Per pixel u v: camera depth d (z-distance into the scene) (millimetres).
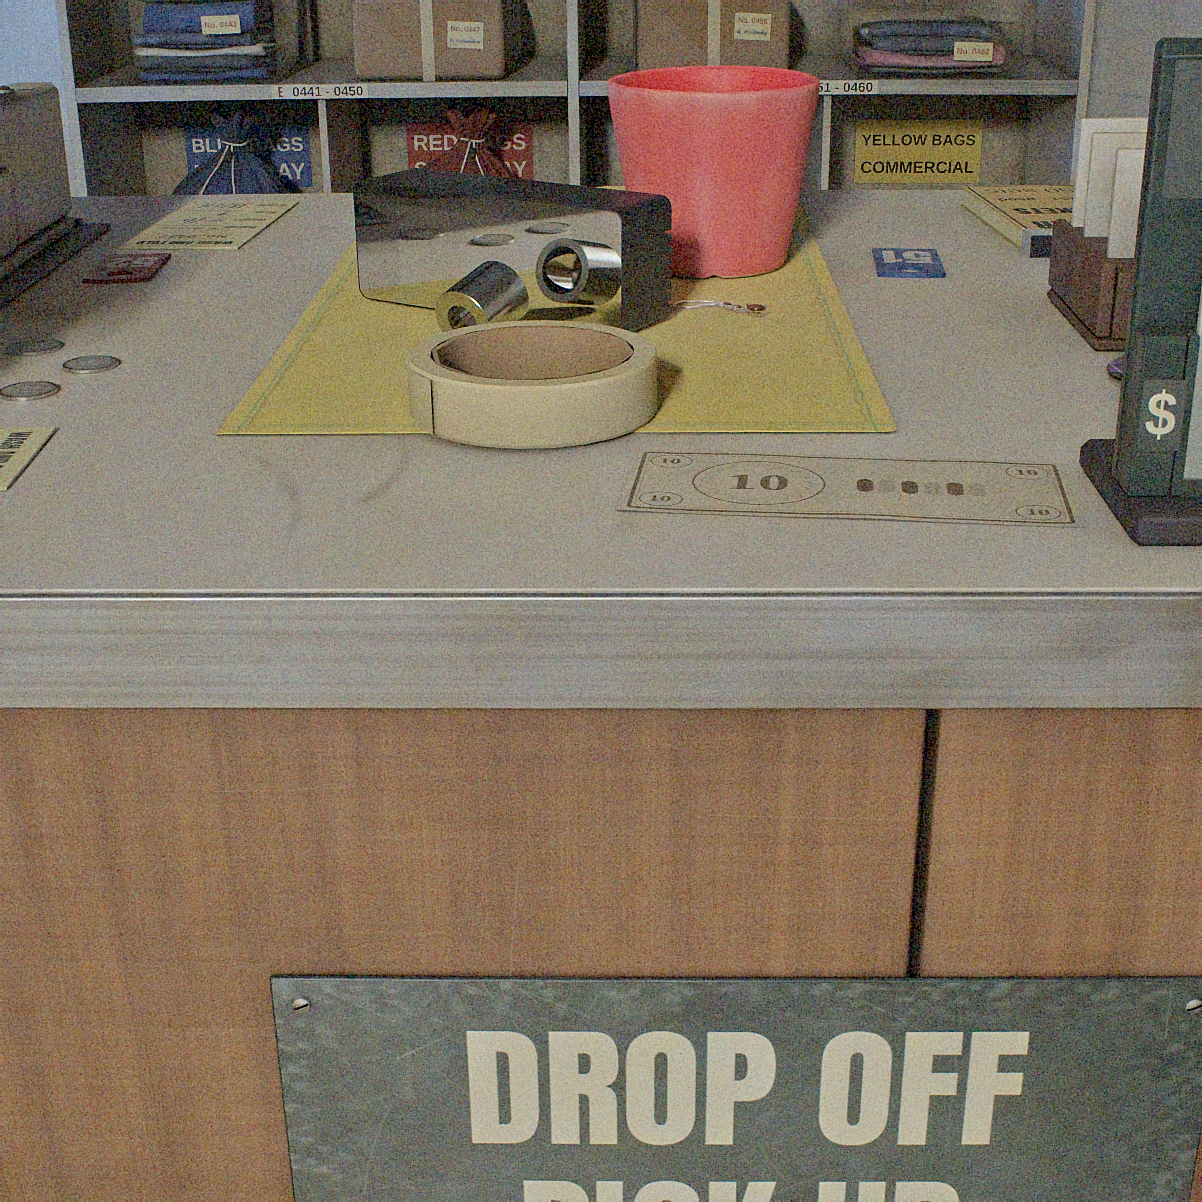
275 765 592
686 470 634
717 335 802
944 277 909
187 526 588
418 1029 630
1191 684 540
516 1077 638
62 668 546
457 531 581
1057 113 3586
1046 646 536
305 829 602
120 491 621
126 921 619
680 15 3392
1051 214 1001
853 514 590
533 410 647
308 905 614
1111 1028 624
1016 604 531
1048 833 597
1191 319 559
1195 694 542
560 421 650
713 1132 646
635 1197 659
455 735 586
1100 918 610
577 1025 628
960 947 616
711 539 572
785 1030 627
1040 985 618
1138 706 544
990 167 3912
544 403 646
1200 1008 618
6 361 781
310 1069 638
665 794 594
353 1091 642
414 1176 657
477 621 537
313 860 607
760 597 532
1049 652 537
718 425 679
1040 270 924
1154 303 557
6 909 618
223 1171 663
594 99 3871
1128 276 761
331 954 622
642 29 3404
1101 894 606
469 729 585
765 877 606
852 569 548
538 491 616
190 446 666
